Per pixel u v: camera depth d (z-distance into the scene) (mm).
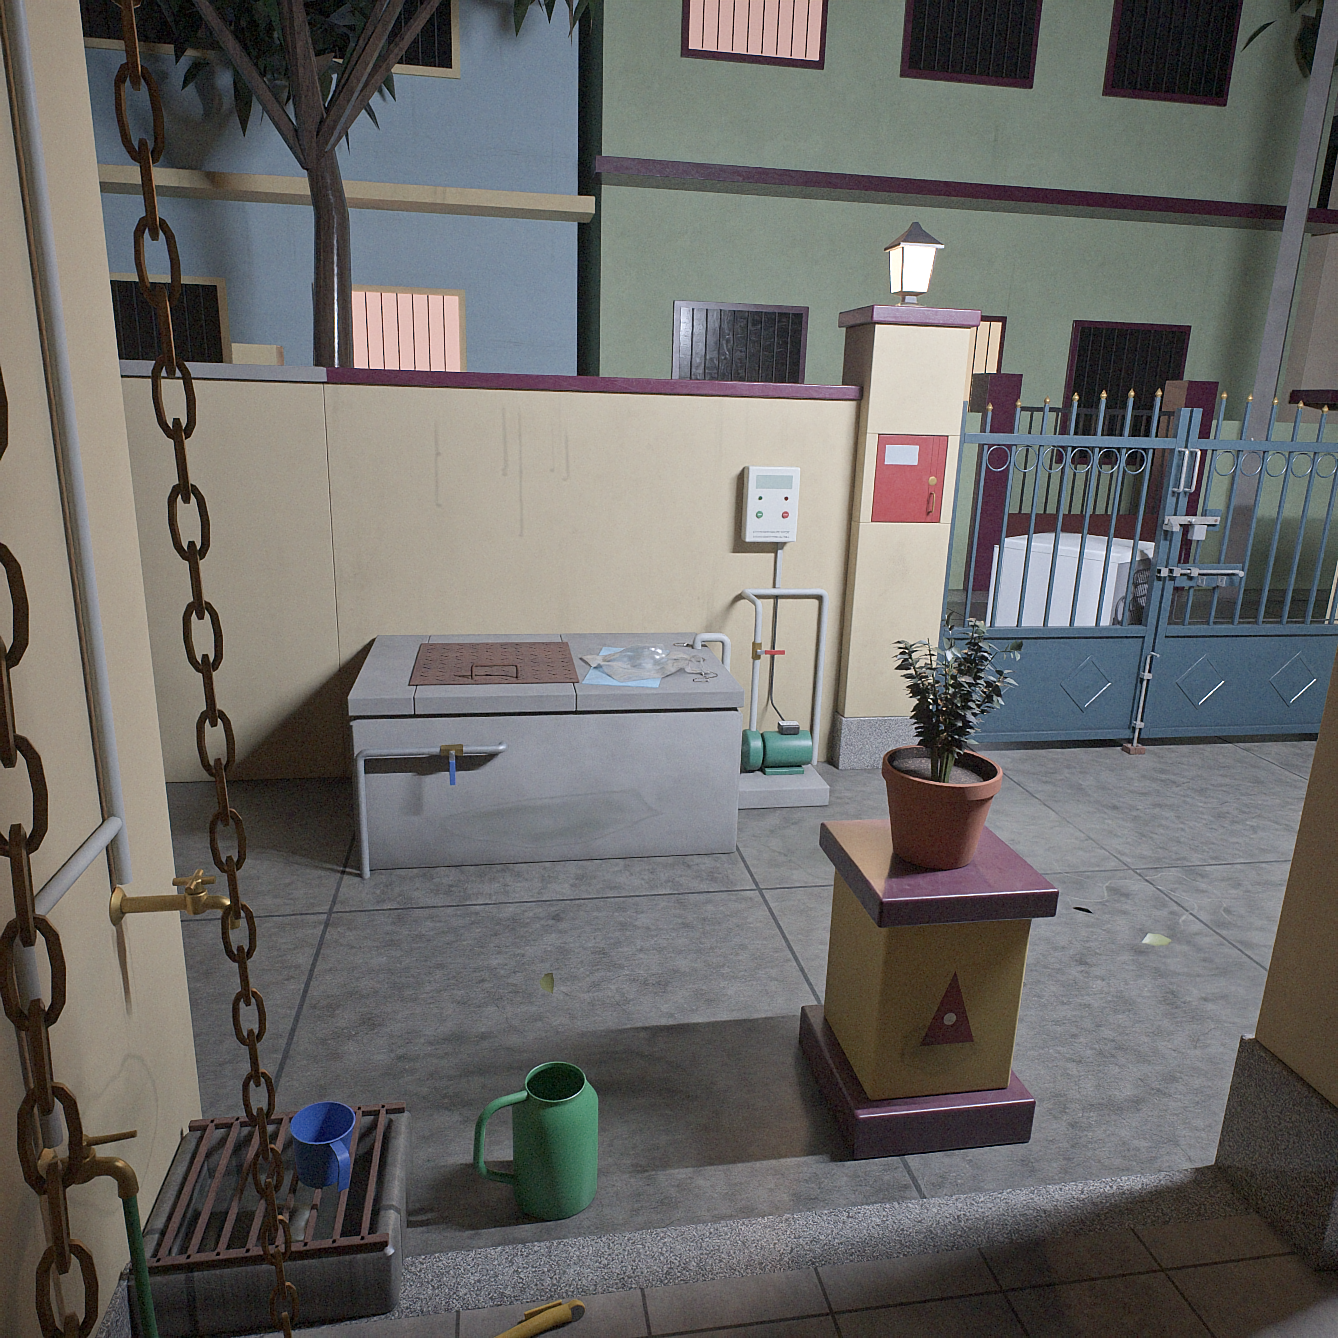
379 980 2510
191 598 3548
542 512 3677
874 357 3643
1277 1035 1831
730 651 3653
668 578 3823
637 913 2876
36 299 1290
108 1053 1487
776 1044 2310
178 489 553
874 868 1949
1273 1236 1813
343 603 3642
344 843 3259
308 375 3402
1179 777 4093
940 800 1879
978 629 1902
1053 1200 1879
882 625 3927
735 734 3164
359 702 2934
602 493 3696
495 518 3654
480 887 2998
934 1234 1793
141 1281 1332
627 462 3681
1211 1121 2103
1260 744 4538
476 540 3663
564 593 3771
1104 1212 1854
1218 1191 1913
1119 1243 1787
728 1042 2311
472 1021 2358
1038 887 1893
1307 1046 1763
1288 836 3549
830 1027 2213
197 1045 2243
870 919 1958
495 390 3536
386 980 2511
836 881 2154
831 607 3967
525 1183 1793
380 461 3534
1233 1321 1640
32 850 359
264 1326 1570
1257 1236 1812
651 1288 1666
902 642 1955
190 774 3713
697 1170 1925
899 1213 1837
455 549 3659
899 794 1937
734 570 3859
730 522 3807
